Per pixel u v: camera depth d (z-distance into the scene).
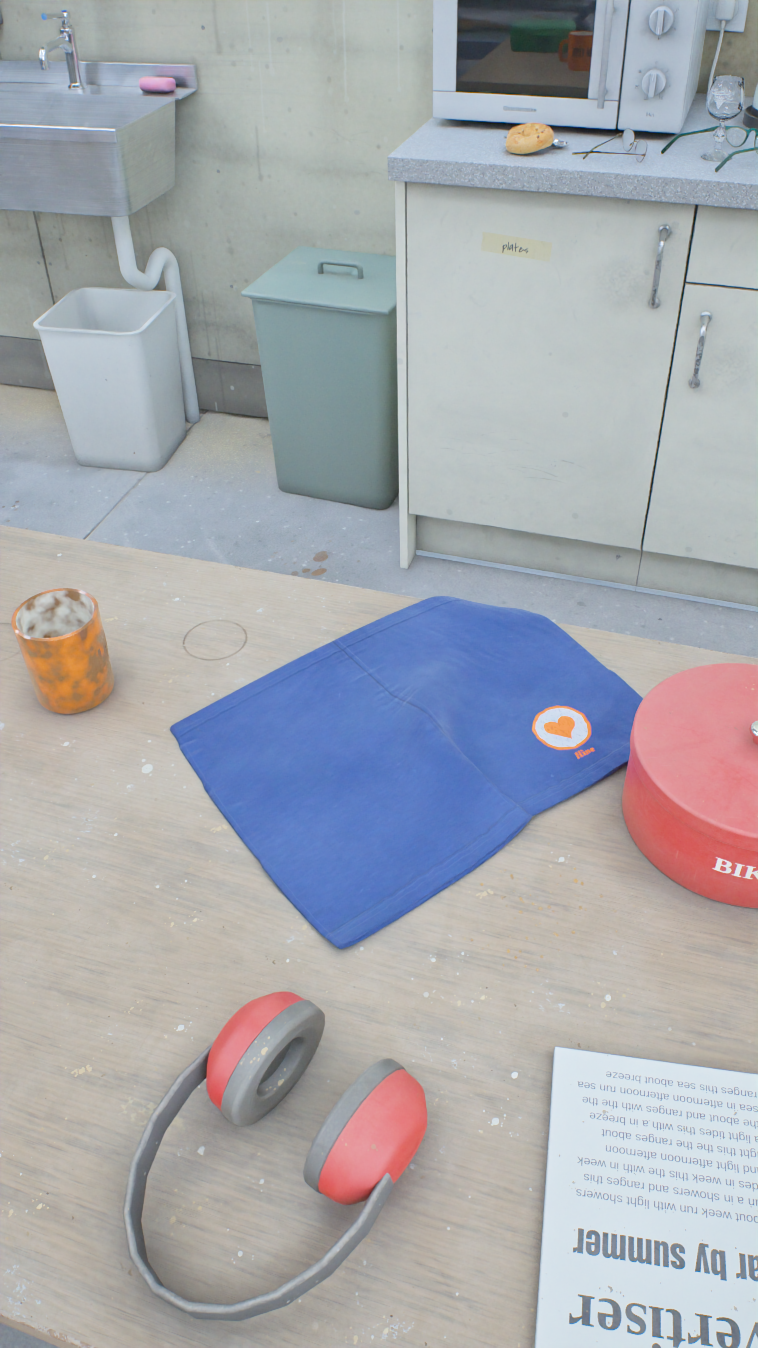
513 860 0.862
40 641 0.943
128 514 2.652
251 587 1.156
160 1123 0.673
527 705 0.997
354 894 0.835
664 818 0.815
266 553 2.506
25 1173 0.676
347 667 1.044
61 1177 0.674
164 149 2.385
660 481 2.099
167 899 0.841
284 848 0.873
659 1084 0.704
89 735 0.986
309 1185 0.638
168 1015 0.762
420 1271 0.626
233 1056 0.666
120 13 2.402
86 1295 0.620
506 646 1.063
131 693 1.029
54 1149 0.688
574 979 0.777
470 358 2.059
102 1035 0.751
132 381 2.619
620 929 0.809
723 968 0.780
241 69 2.402
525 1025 0.749
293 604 1.131
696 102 2.081
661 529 2.167
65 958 0.801
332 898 0.832
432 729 0.941
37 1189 0.668
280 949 0.803
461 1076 0.721
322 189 2.525
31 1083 0.724
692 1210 0.641
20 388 3.217
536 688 1.014
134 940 0.812
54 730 0.992
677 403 1.984
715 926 0.808
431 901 0.833
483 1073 0.723
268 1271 0.628
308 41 2.318
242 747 0.964
